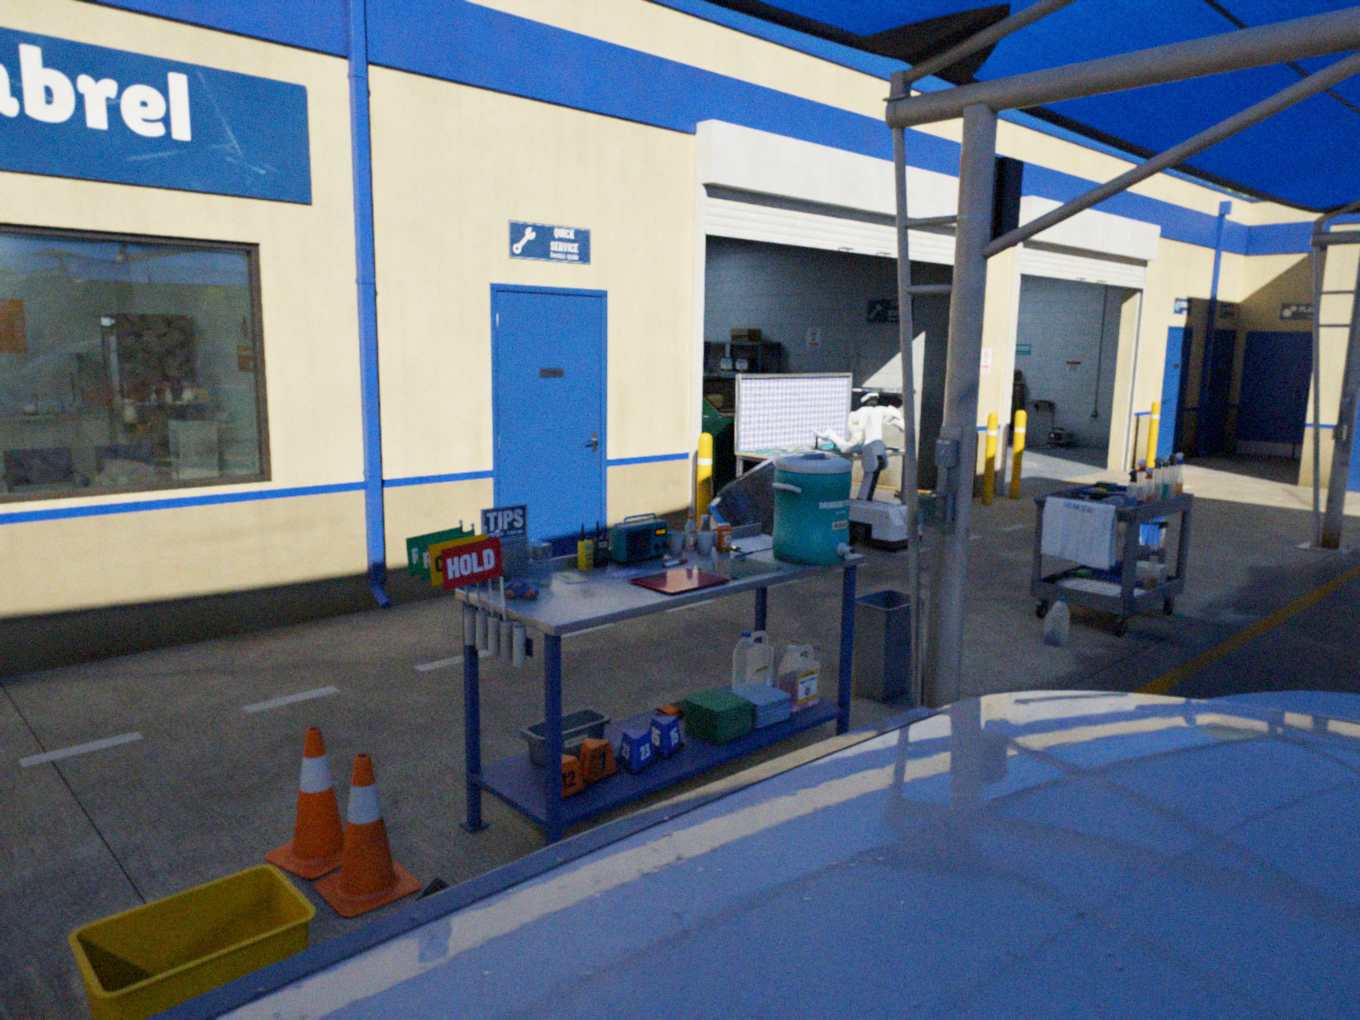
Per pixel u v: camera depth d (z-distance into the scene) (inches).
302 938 100.34
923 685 174.93
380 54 230.98
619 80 279.77
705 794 26.35
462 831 138.32
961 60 166.62
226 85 209.04
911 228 384.16
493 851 133.08
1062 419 705.80
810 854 22.70
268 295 221.69
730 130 302.95
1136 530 229.72
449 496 260.91
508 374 268.62
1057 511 239.71
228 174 211.69
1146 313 556.91
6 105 183.43
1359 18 116.40
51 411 409.31
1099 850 22.79
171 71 201.52
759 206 323.61
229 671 202.25
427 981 18.11
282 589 233.00
